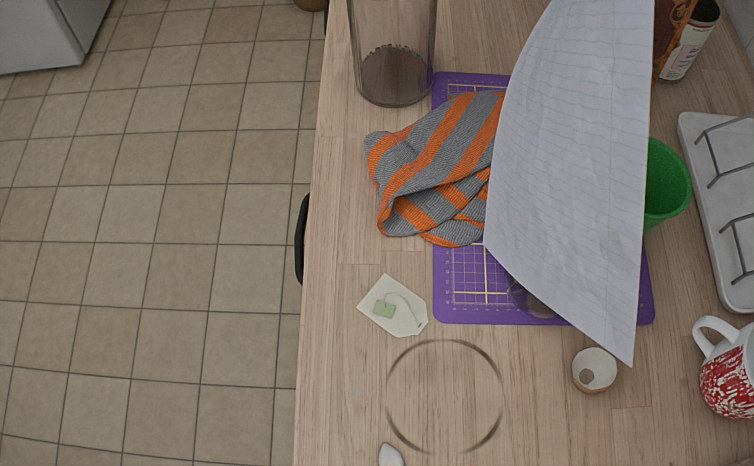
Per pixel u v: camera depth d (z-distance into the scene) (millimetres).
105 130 1707
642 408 464
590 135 304
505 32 659
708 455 442
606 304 336
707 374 445
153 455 1276
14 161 1658
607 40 268
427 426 459
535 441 453
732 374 404
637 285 302
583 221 335
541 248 396
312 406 465
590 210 325
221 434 1306
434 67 630
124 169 1639
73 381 1349
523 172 402
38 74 1831
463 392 472
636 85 258
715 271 510
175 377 1366
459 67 631
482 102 596
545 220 381
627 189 287
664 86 629
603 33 270
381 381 476
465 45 647
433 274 517
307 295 509
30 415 1301
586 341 492
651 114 609
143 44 1879
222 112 1732
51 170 1640
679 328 496
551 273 391
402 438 454
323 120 595
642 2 238
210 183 1617
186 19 1932
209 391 1353
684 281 517
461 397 470
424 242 533
